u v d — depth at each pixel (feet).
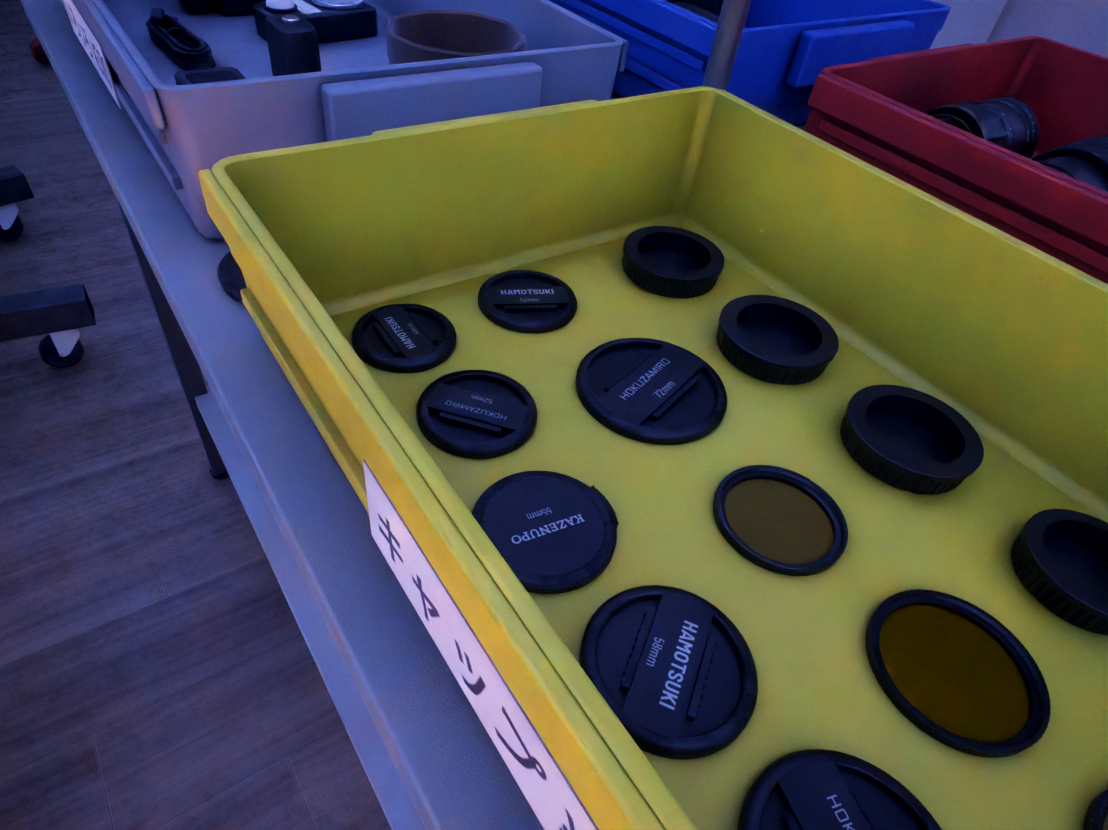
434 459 0.979
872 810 0.695
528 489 0.937
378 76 1.290
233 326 1.172
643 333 1.244
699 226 1.525
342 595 0.835
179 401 4.284
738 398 1.142
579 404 1.092
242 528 3.674
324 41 2.147
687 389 1.118
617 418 1.049
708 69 1.571
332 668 2.548
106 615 3.257
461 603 0.572
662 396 1.097
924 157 1.415
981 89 1.991
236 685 3.087
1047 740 0.775
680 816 0.424
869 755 0.742
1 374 4.293
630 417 1.054
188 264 1.285
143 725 2.930
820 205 1.274
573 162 1.312
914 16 2.068
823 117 1.588
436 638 0.714
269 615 3.339
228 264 1.259
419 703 0.752
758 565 0.903
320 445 1.002
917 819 0.689
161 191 1.461
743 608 0.856
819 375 1.202
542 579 0.838
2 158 6.165
